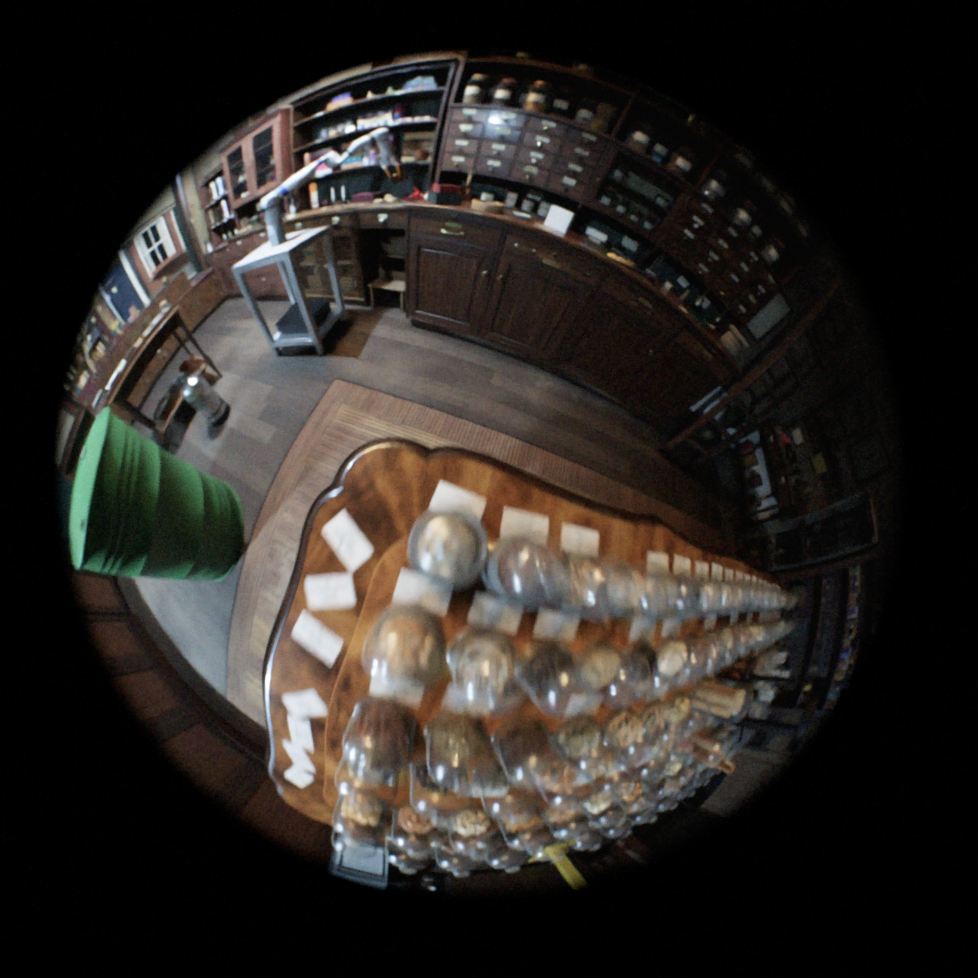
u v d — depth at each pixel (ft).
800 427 3.000
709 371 3.093
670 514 4.512
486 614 0.969
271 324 4.193
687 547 1.325
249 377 3.589
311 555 0.894
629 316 3.071
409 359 4.458
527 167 1.607
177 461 1.501
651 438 5.185
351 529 0.975
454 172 2.110
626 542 1.231
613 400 5.208
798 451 3.105
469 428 4.148
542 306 3.577
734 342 2.359
